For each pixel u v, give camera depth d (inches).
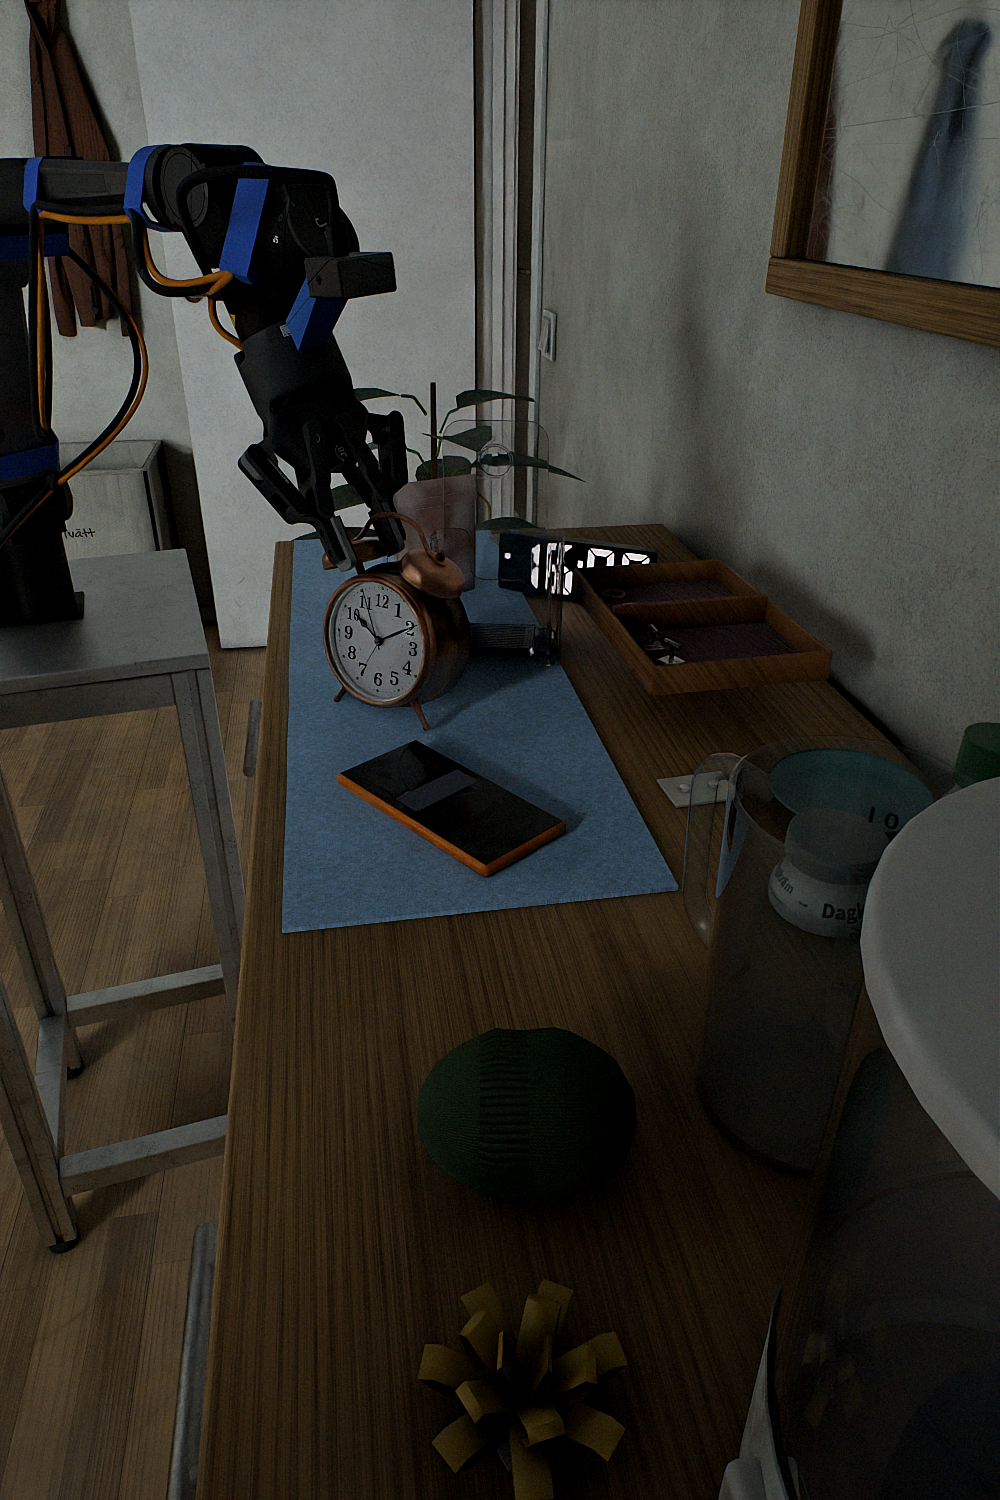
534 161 72.02
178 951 72.46
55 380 110.70
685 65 43.92
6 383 37.42
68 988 69.07
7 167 31.23
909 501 29.54
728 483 42.81
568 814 26.42
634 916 22.95
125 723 102.92
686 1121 17.93
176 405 114.07
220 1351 14.36
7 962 71.33
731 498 42.62
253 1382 13.99
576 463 68.66
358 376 105.93
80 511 104.30
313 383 27.66
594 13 56.54
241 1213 16.28
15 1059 45.30
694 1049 19.43
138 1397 45.86
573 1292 15.15
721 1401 13.81
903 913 7.96
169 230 29.26
